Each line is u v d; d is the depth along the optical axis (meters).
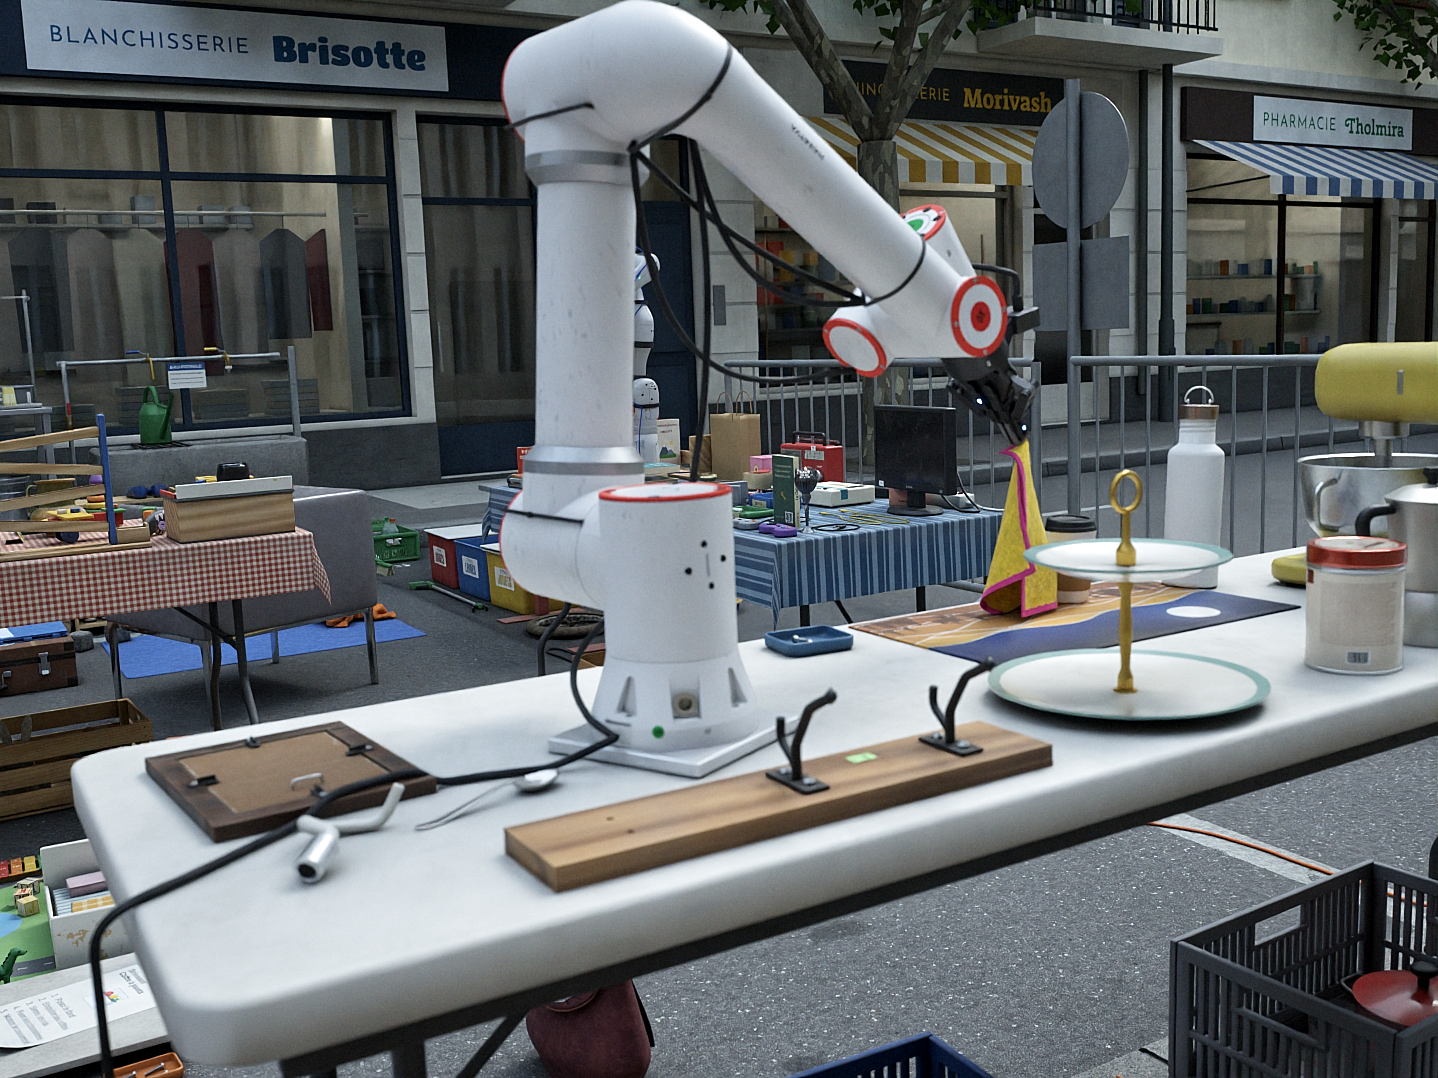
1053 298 6.408
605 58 1.159
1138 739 1.187
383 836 1.021
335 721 1.293
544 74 1.227
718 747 1.164
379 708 1.388
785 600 3.244
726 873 0.930
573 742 1.196
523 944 0.854
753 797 1.019
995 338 1.378
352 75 10.451
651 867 0.937
